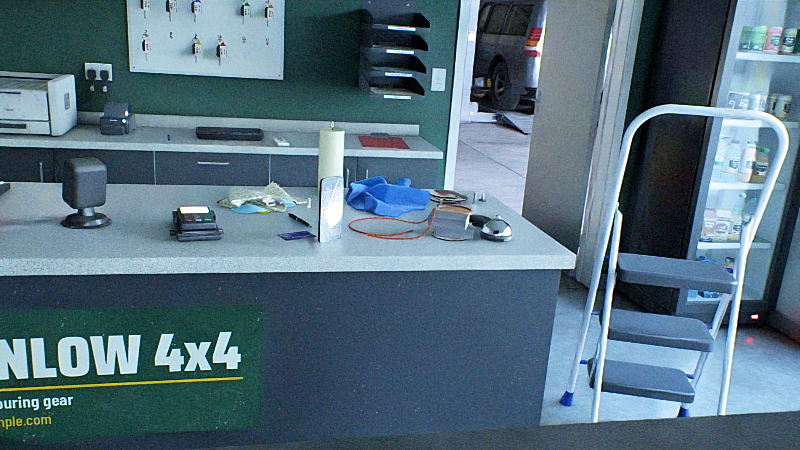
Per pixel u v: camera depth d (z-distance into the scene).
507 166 8.031
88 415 1.636
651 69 3.990
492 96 12.165
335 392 1.759
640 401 3.018
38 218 1.747
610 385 2.635
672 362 3.407
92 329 1.579
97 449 1.666
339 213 1.732
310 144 3.315
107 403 1.637
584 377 3.193
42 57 3.303
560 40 4.650
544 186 4.877
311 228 1.824
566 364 3.305
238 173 3.216
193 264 1.555
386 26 3.277
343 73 3.622
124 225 1.740
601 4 4.100
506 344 1.828
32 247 1.543
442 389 1.825
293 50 3.535
